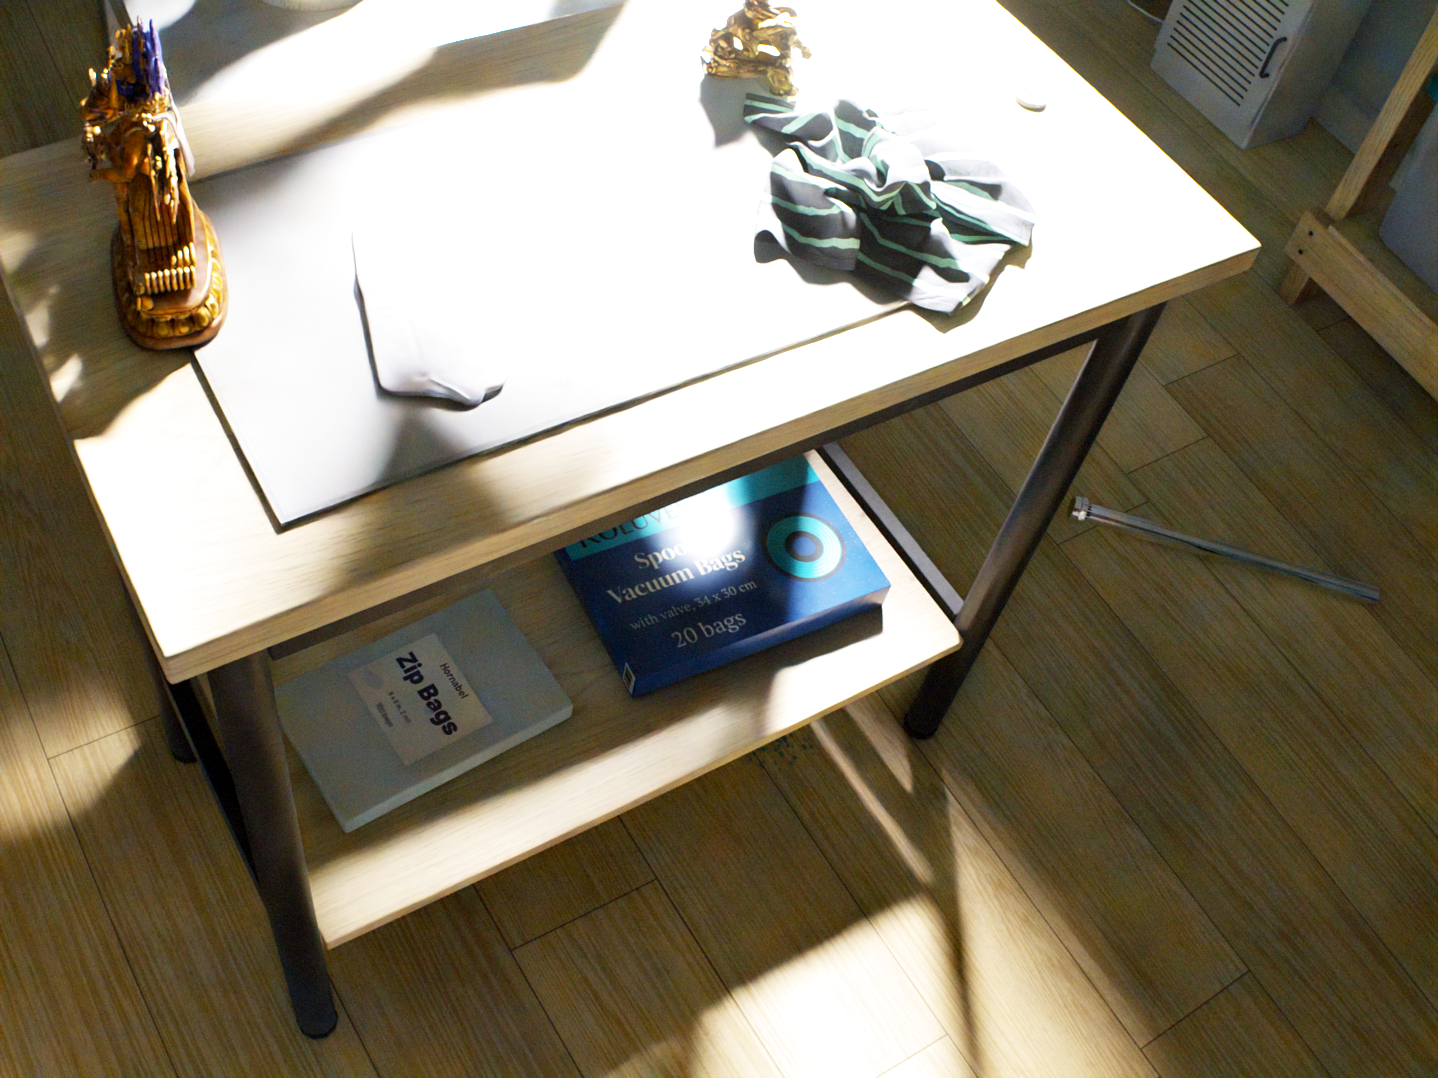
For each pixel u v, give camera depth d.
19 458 1.784
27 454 1.789
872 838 1.655
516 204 1.011
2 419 1.816
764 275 1.005
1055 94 1.207
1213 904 1.666
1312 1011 1.598
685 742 1.443
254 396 0.872
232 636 0.777
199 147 1.006
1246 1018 1.582
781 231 1.022
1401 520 2.101
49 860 1.479
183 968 1.437
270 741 0.942
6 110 2.177
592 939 1.531
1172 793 1.751
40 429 1.816
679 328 0.961
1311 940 1.654
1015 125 1.169
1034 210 1.096
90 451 0.832
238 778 0.973
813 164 1.040
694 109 1.107
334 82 1.071
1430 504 2.132
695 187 1.050
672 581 1.508
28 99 2.200
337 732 1.360
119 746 1.573
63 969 1.412
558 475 0.876
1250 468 2.112
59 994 1.396
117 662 1.636
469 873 1.324
